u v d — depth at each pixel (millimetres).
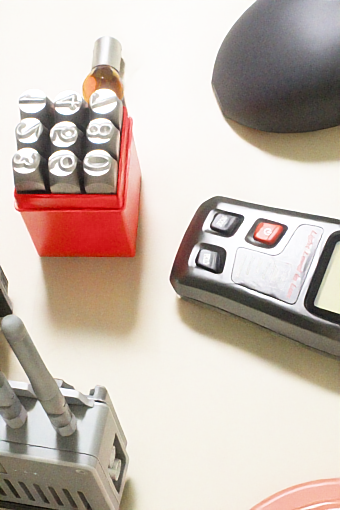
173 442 600
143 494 590
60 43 713
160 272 641
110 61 683
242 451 594
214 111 682
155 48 704
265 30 653
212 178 663
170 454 597
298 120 652
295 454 591
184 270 613
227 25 706
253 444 595
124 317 632
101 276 644
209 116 681
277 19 651
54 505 570
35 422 518
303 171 659
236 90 662
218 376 613
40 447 512
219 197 630
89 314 635
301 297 594
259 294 598
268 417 601
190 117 681
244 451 594
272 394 606
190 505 585
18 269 650
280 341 617
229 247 613
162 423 605
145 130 681
